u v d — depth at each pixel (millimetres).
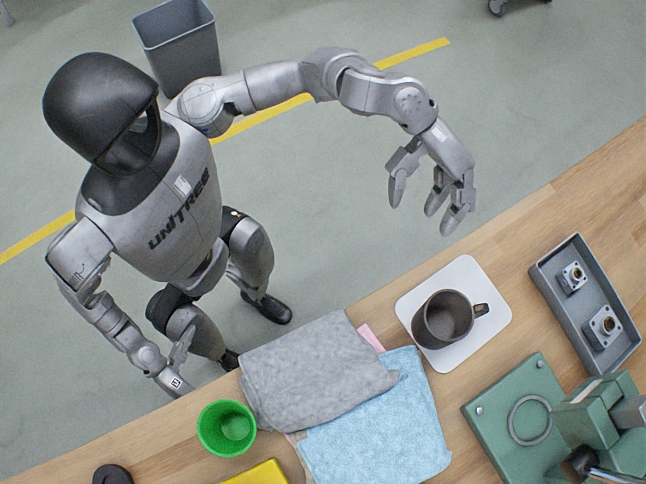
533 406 693
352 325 742
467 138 1942
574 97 2052
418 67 2080
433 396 738
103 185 582
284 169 1881
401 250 1762
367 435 657
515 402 697
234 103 709
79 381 1577
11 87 2082
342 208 1822
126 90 434
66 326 1650
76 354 1613
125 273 1728
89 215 584
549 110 2014
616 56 2191
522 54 2141
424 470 635
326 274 1730
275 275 1728
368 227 1795
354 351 706
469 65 2095
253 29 2163
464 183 573
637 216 856
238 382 748
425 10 2231
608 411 443
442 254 826
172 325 955
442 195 644
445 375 750
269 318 1661
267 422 696
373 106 518
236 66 2075
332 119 1967
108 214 582
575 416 471
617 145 920
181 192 637
